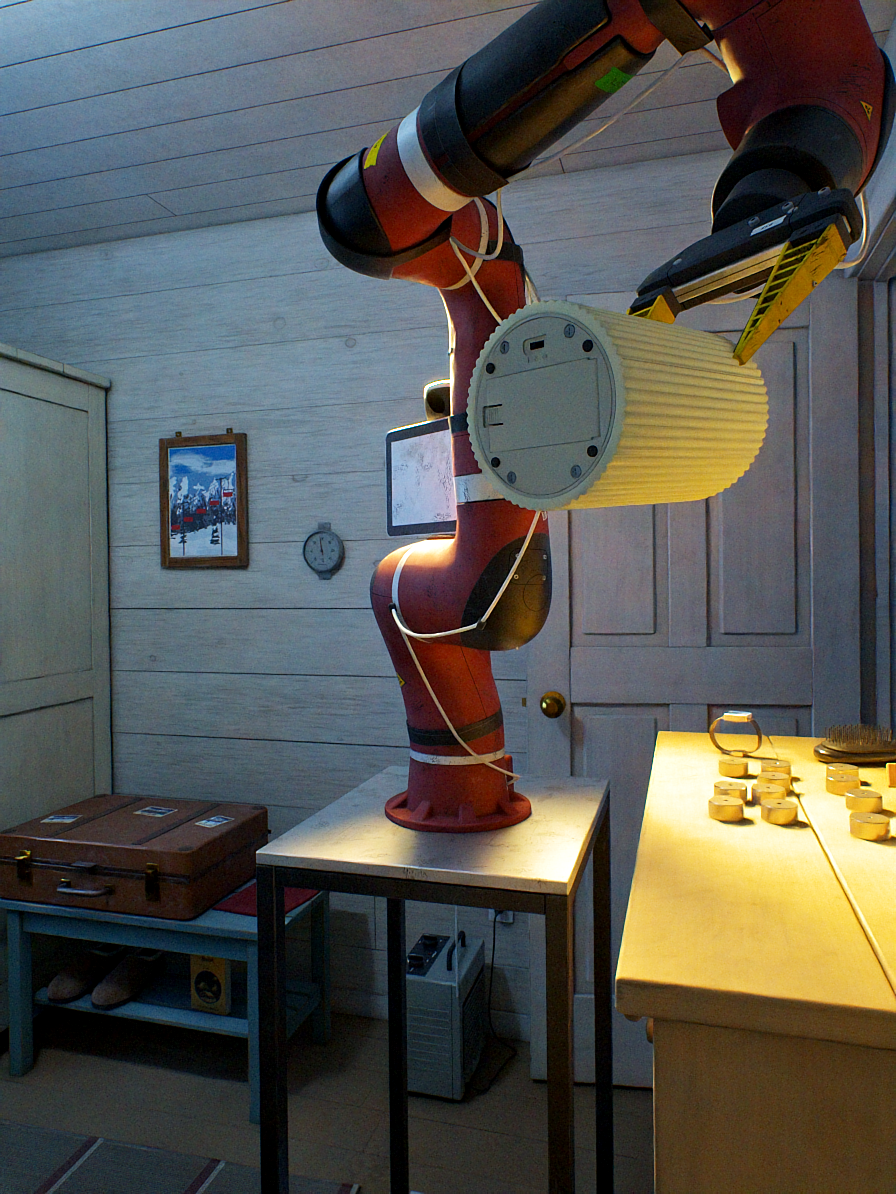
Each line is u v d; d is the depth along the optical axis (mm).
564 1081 880
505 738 2205
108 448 2550
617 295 1957
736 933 515
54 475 2331
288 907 1976
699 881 603
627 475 338
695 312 1932
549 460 342
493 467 366
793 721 1916
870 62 527
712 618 1947
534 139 639
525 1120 1877
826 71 517
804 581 1916
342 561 2333
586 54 574
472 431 373
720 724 1947
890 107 537
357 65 1681
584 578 1981
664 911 550
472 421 372
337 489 2335
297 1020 2056
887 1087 436
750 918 537
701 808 789
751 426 388
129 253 2520
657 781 893
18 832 2068
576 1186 1673
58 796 2336
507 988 2214
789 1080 450
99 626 2498
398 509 1200
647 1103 1932
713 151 2036
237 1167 1727
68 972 2136
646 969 470
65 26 1552
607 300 1961
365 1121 1880
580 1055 1992
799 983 452
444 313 2239
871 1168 439
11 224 2412
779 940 505
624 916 1977
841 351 1887
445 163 675
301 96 1787
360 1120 1883
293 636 2380
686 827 731
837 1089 443
